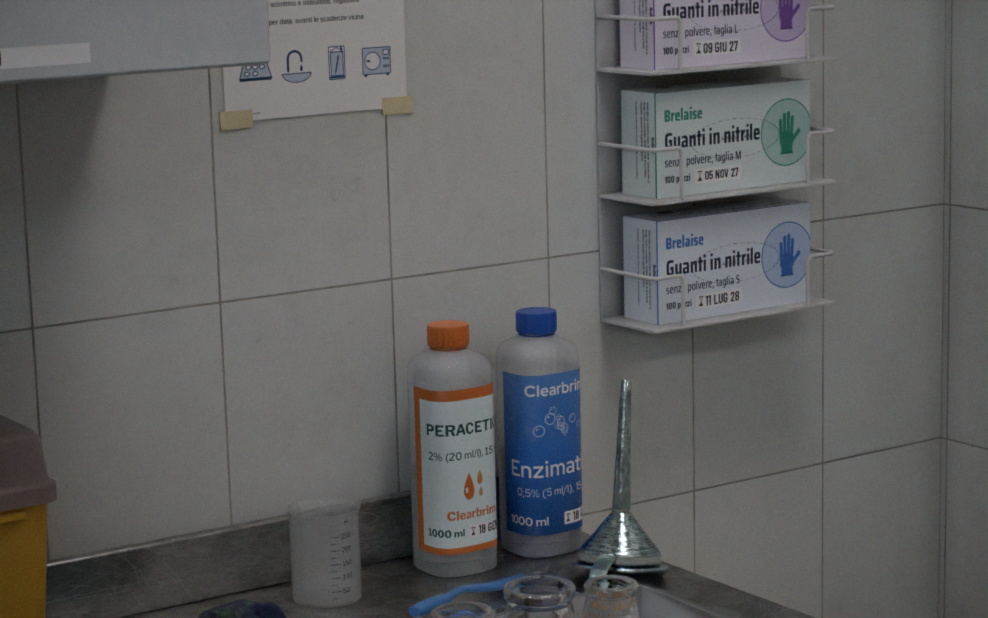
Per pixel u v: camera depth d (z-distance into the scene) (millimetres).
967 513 2825
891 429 2796
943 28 2747
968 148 2744
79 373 2178
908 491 2829
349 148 2309
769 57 2499
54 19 1772
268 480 2312
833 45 2652
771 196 2628
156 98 2181
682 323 2459
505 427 2381
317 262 2307
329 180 2301
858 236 2718
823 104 2657
